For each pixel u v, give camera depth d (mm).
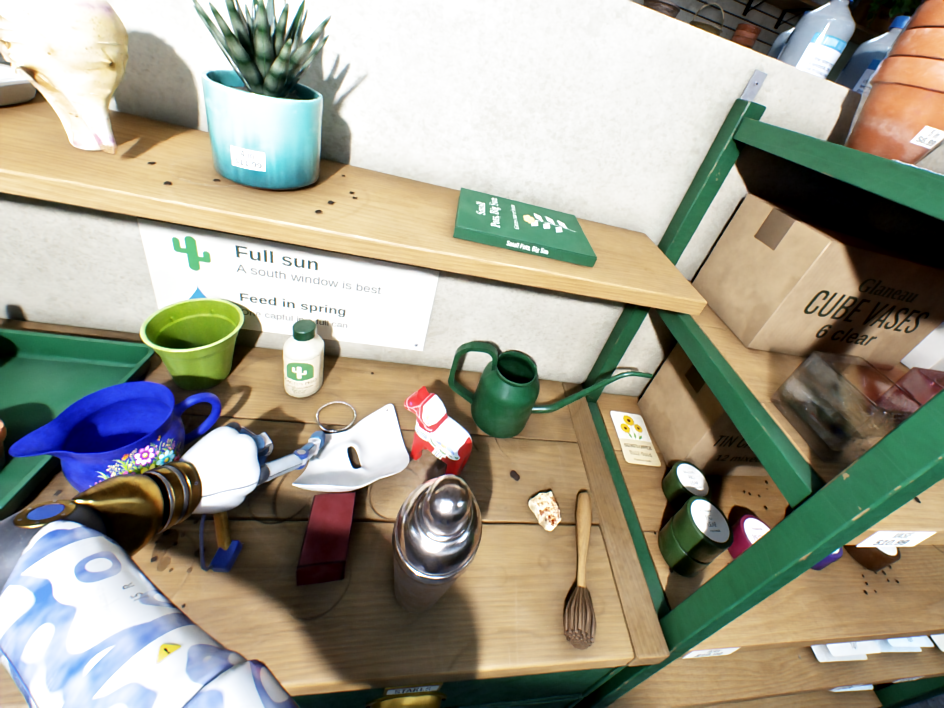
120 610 236
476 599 464
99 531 290
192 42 442
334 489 458
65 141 372
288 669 375
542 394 779
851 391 540
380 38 461
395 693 455
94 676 207
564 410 759
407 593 395
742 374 497
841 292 519
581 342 777
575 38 485
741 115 530
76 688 205
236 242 573
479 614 453
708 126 567
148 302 613
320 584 435
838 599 613
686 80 528
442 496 356
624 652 462
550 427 714
